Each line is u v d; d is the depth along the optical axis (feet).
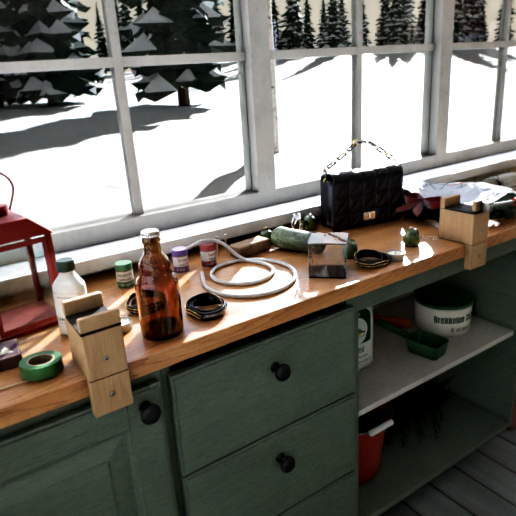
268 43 4.482
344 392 3.723
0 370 2.637
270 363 3.260
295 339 3.331
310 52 4.830
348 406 3.785
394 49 5.394
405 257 3.809
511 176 6.112
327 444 3.756
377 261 3.630
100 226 4.052
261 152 4.708
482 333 5.111
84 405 2.700
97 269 3.762
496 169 6.176
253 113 4.579
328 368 3.569
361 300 3.691
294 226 4.436
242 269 3.804
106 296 3.494
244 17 4.368
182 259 3.779
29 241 2.907
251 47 4.401
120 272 3.557
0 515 2.524
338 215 4.480
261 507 3.530
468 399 5.803
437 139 5.989
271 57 4.615
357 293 3.455
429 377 4.509
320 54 4.898
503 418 5.467
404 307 5.776
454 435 5.284
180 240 4.075
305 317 3.939
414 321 5.375
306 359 3.430
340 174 4.409
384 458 5.044
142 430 2.853
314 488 3.794
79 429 2.643
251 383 3.212
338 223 4.488
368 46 5.194
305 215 4.724
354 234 4.429
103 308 2.665
